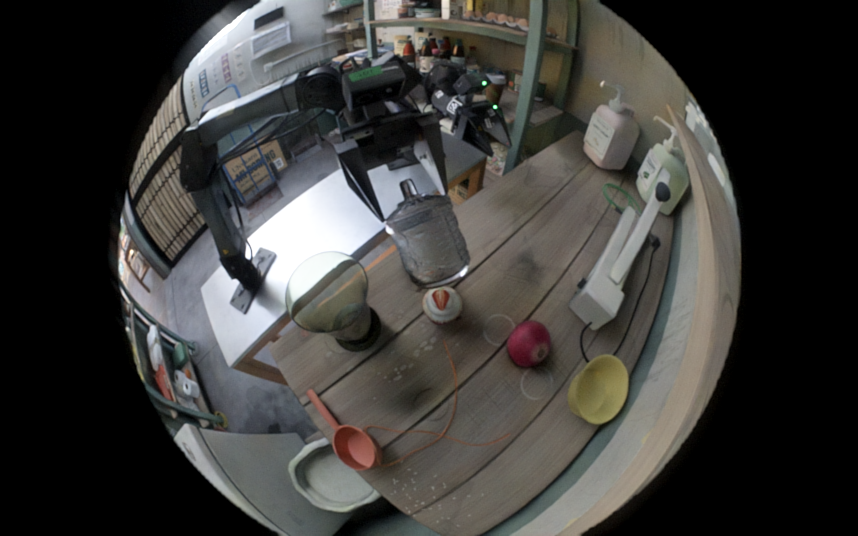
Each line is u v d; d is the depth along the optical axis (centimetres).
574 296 45.8
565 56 61.5
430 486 30.6
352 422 37.0
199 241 165.6
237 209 42.1
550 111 81.0
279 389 111.1
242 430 92.4
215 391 102.3
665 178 35.6
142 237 93.4
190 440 23.3
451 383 41.1
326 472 59.4
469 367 42.6
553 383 40.0
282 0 60.1
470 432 36.3
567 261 53.5
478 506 27.6
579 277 51.3
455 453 34.3
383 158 32.9
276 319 51.7
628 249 39.6
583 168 72.8
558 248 55.3
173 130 79.1
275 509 29.0
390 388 40.6
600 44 46.7
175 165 103.9
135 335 36.5
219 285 55.6
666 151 47.7
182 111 76.2
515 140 80.0
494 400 39.2
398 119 28.0
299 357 42.7
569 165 72.5
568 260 53.7
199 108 96.2
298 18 98.7
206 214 32.2
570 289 49.9
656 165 53.7
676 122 20.3
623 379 33.6
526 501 27.0
